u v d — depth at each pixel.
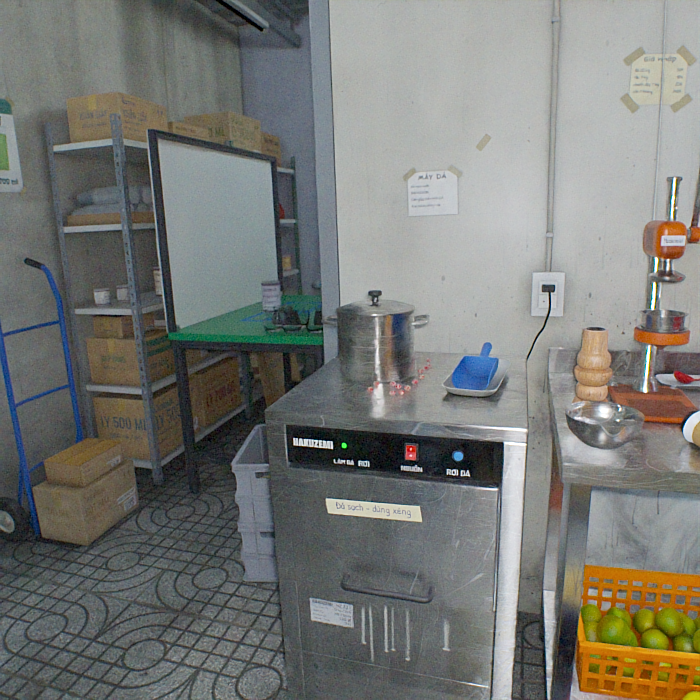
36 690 1.522
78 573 2.075
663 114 1.330
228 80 4.114
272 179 3.490
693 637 1.275
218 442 3.332
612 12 1.309
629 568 1.622
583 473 0.958
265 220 3.431
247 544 1.983
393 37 1.472
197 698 1.498
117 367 2.730
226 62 4.072
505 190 1.482
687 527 1.544
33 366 2.530
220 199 2.902
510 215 1.493
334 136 1.582
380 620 1.163
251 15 3.351
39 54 2.466
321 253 1.677
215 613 1.845
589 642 1.216
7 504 2.238
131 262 2.521
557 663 1.093
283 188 4.412
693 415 1.000
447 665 1.141
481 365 1.272
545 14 1.354
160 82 3.337
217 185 2.867
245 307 3.184
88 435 2.849
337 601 1.184
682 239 1.090
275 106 4.275
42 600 1.918
